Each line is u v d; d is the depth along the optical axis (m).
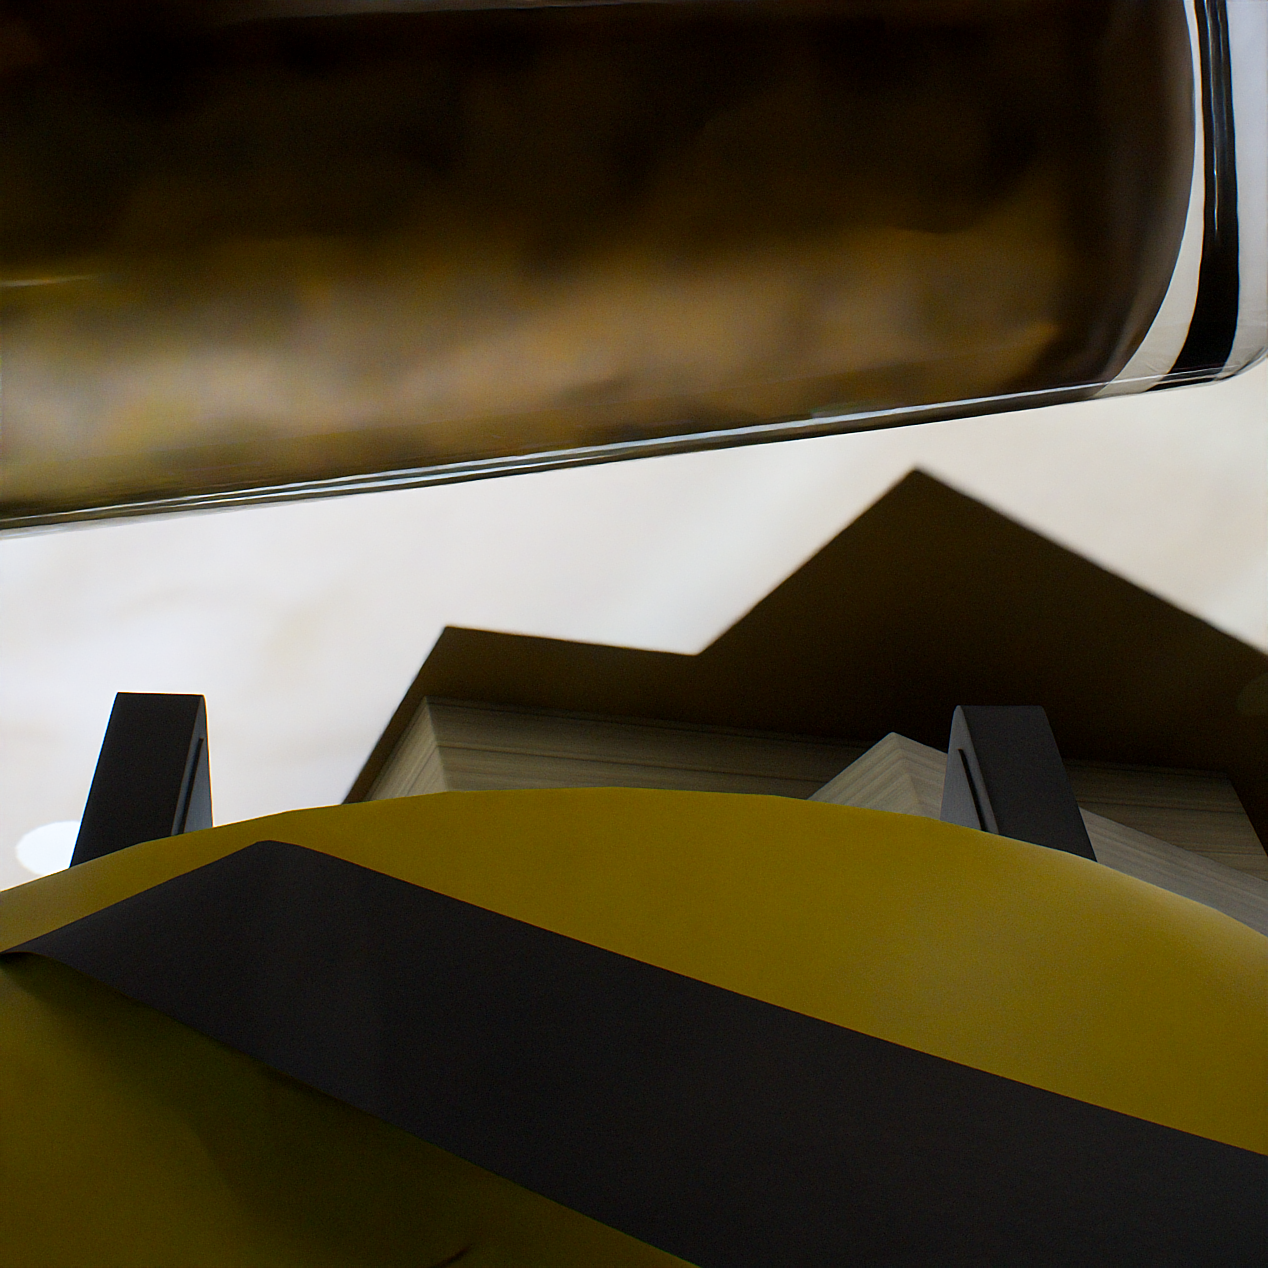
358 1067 0.059
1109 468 0.322
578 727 0.326
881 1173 0.050
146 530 0.281
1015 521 0.324
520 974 0.063
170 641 0.296
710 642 0.325
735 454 0.299
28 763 0.306
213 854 0.076
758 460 0.301
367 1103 0.057
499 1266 0.057
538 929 0.065
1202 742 0.379
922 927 0.072
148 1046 0.066
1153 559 0.339
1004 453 0.313
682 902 0.071
